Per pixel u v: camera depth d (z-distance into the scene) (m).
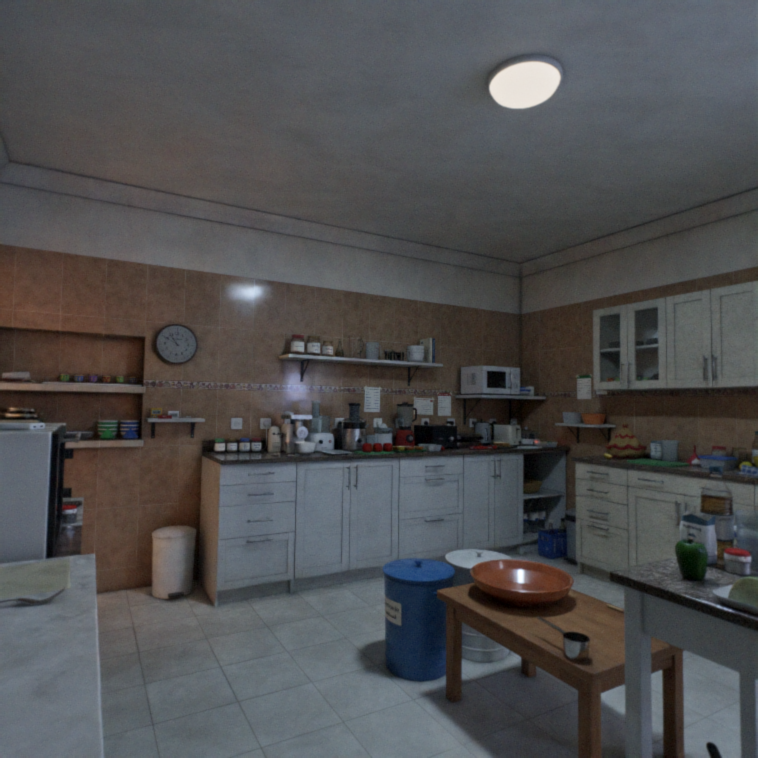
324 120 2.643
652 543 3.402
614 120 2.603
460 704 2.172
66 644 0.781
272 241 4.031
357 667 2.466
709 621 1.236
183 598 3.303
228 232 3.867
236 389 3.851
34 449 1.262
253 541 3.236
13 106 2.560
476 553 2.770
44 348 3.415
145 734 1.944
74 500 2.335
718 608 1.183
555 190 3.449
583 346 4.603
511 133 2.741
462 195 3.553
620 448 3.862
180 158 3.078
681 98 2.411
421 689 2.282
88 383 3.261
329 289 4.254
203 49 2.127
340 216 3.983
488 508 4.238
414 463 3.893
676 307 3.564
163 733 1.952
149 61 2.206
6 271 3.190
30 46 2.124
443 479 3.968
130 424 3.529
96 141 2.892
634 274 4.195
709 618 1.237
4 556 1.225
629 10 1.885
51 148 2.979
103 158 3.092
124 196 3.500
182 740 1.913
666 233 3.959
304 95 2.432
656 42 2.047
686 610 1.284
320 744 1.902
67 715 0.604
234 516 3.228
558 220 3.998
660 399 3.964
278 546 3.366
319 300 4.207
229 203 3.758
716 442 3.600
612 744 1.927
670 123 2.623
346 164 3.122
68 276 3.351
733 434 3.507
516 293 5.275
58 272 3.324
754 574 1.421
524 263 5.146
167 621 2.952
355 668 2.456
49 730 0.576
